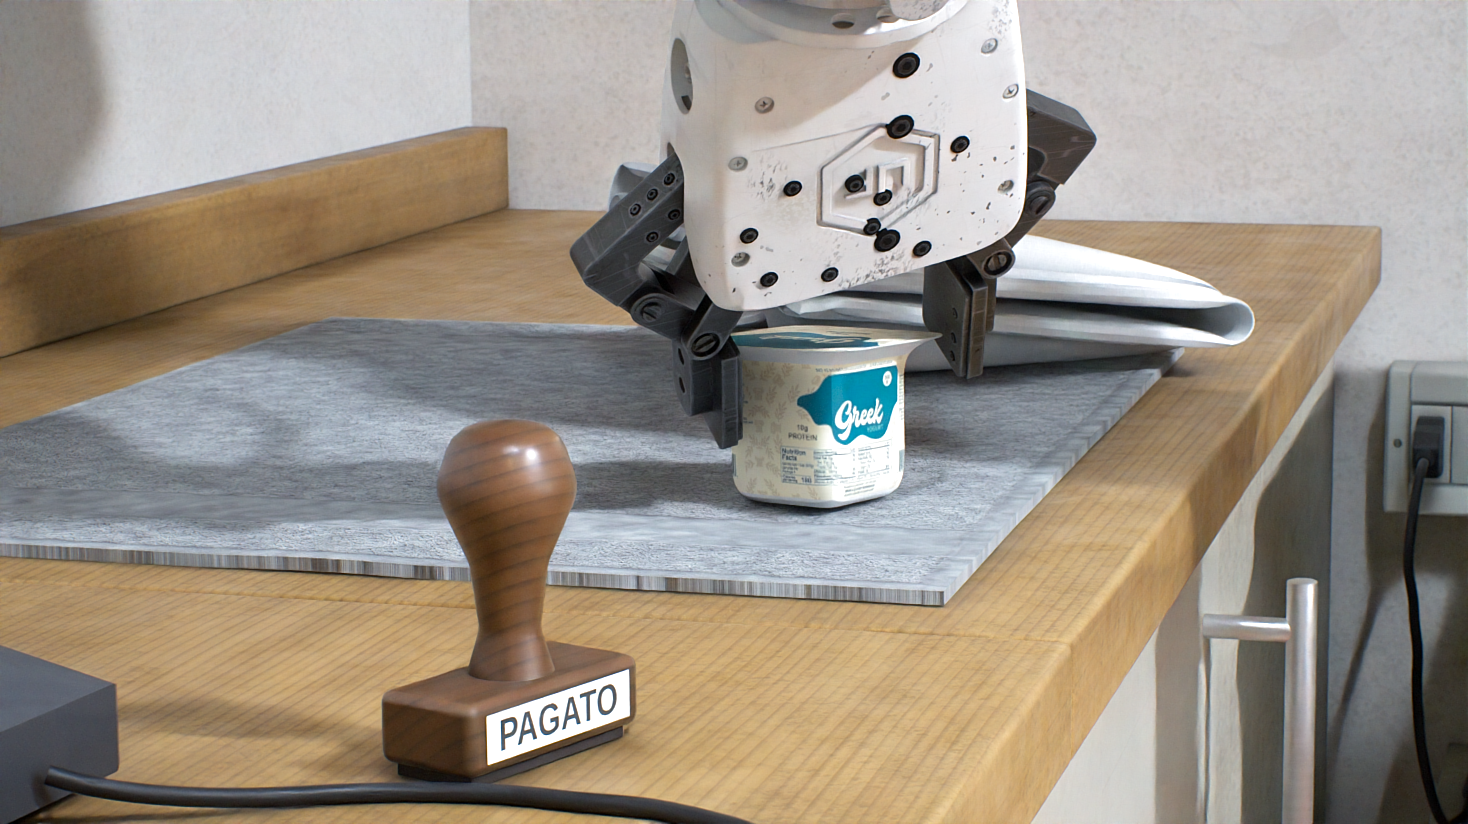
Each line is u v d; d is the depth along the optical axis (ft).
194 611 2.839
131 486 3.349
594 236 2.957
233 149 5.294
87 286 4.603
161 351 4.425
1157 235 5.718
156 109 5.014
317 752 2.374
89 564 3.041
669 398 3.893
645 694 2.533
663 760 2.342
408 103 6.040
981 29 2.835
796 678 2.578
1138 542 3.092
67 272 4.542
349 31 5.752
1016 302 4.077
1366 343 5.944
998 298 4.088
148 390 3.998
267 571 3.001
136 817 2.213
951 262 3.153
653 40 6.236
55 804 2.247
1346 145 5.895
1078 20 5.996
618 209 2.953
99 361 4.339
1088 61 6.003
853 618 2.785
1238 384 4.039
